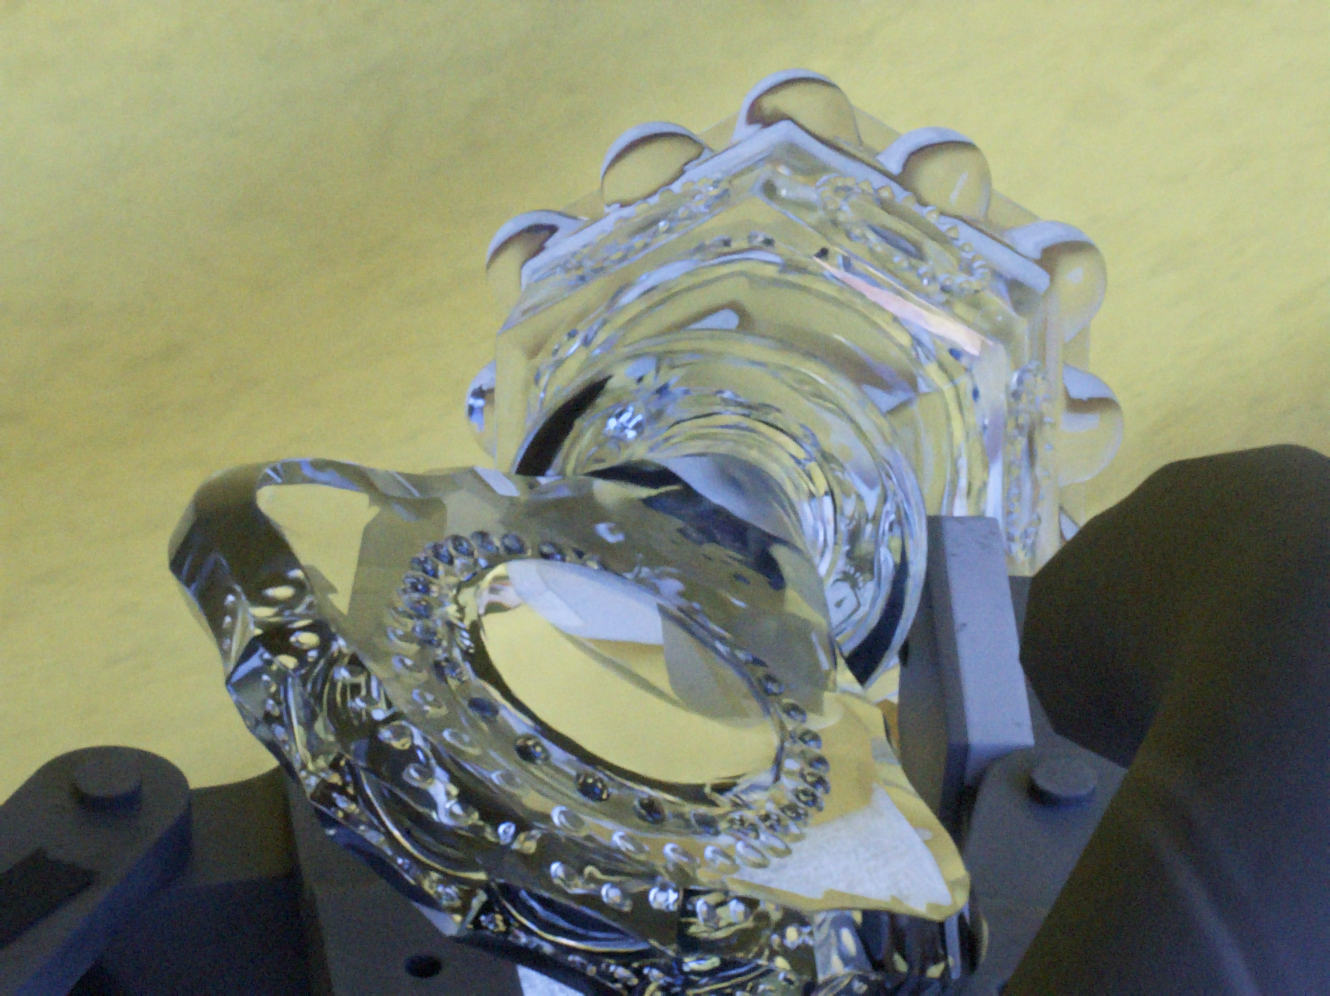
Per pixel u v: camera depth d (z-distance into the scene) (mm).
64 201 331
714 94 365
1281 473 62
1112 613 67
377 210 358
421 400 404
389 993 186
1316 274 490
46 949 195
